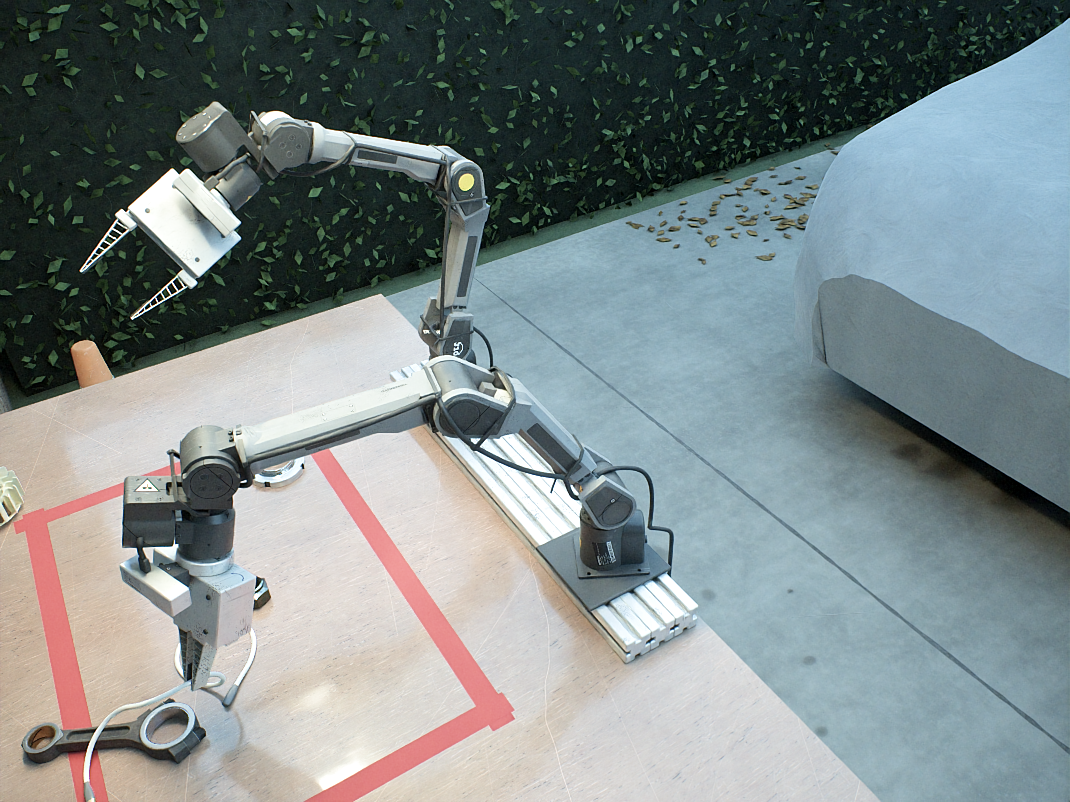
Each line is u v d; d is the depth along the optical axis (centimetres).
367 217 330.6
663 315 323.2
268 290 327.6
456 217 143.1
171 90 273.5
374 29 296.5
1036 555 225.7
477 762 109.5
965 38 465.1
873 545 230.6
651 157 394.2
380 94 308.5
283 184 307.0
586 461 115.0
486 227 364.6
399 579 133.6
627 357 302.9
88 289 289.6
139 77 267.0
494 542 138.9
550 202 376.5
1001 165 217.2
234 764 110.6
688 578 224.2
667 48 367.5
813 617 213.0
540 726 113.1
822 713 192.6
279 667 121.8
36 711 117.8
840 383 286.4
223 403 170.7
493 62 325.7
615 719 113.4
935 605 214.4
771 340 307.6
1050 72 247.1
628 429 272.2
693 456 261.1
